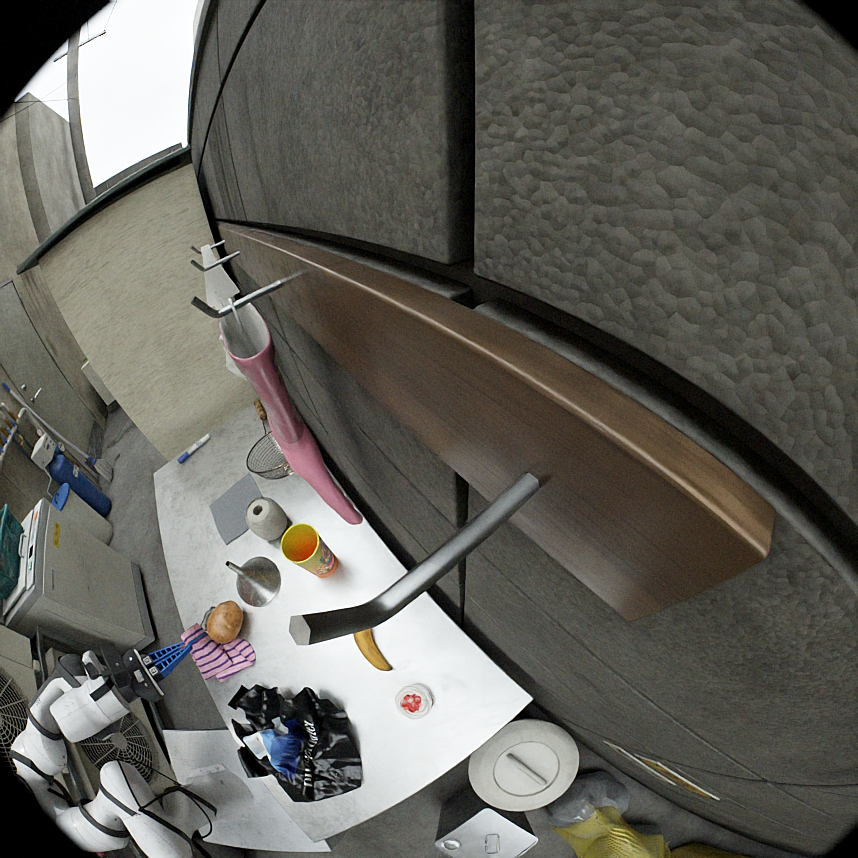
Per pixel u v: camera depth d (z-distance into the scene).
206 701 0.834
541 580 0.174
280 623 0.518
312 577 0.591
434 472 0.211
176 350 0.703
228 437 0.847
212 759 0.358
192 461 0.784
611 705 0.221
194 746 0.366
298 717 0.366
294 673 0.454
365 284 0.111
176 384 0.756
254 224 0.303
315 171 0.113
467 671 0.478
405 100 0.057
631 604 0.086
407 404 0.138
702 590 0.058
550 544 0.107
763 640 0.059
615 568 0.084
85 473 1.375
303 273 0.156
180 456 0.776
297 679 0.447
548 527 0.102
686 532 0.056
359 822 0.257
